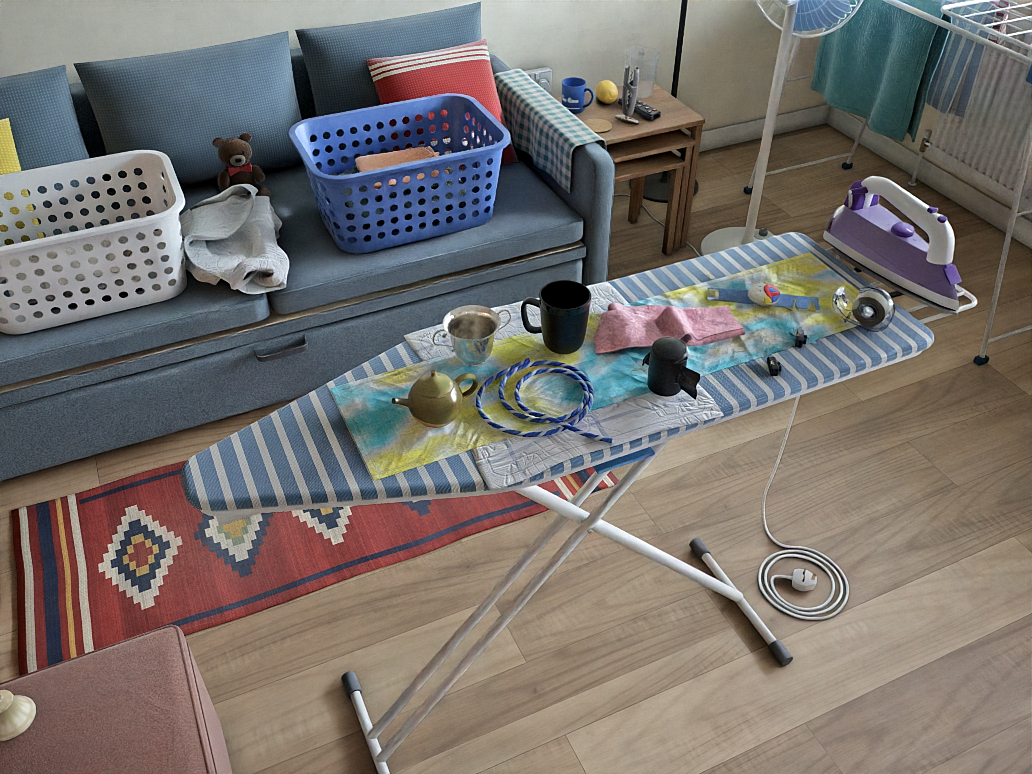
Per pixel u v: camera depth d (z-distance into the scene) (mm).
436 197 2618
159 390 2465
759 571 2275
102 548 2325
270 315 2534
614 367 1465
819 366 1471
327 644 2122
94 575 2261
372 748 1905
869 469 2549
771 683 2049
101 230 2163
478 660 2091
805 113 4111
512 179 2898
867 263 1688
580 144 2697
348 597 2221
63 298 2261
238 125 2751
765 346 1508
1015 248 3408
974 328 3037
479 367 1464
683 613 2189
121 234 2210
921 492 2484
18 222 2462
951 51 2862
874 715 1992
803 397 2775
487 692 2031
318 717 1984
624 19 3453
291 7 2920
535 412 1365
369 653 2104
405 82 2799
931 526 2394
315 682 2048
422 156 2673
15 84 2523
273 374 2595
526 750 1929
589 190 2706
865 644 2126
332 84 2847
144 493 2466
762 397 1418
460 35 2945
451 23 2927
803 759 1916
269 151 2839
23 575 2261
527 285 2796
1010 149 3283
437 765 1904
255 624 2162
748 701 2016
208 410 2570
